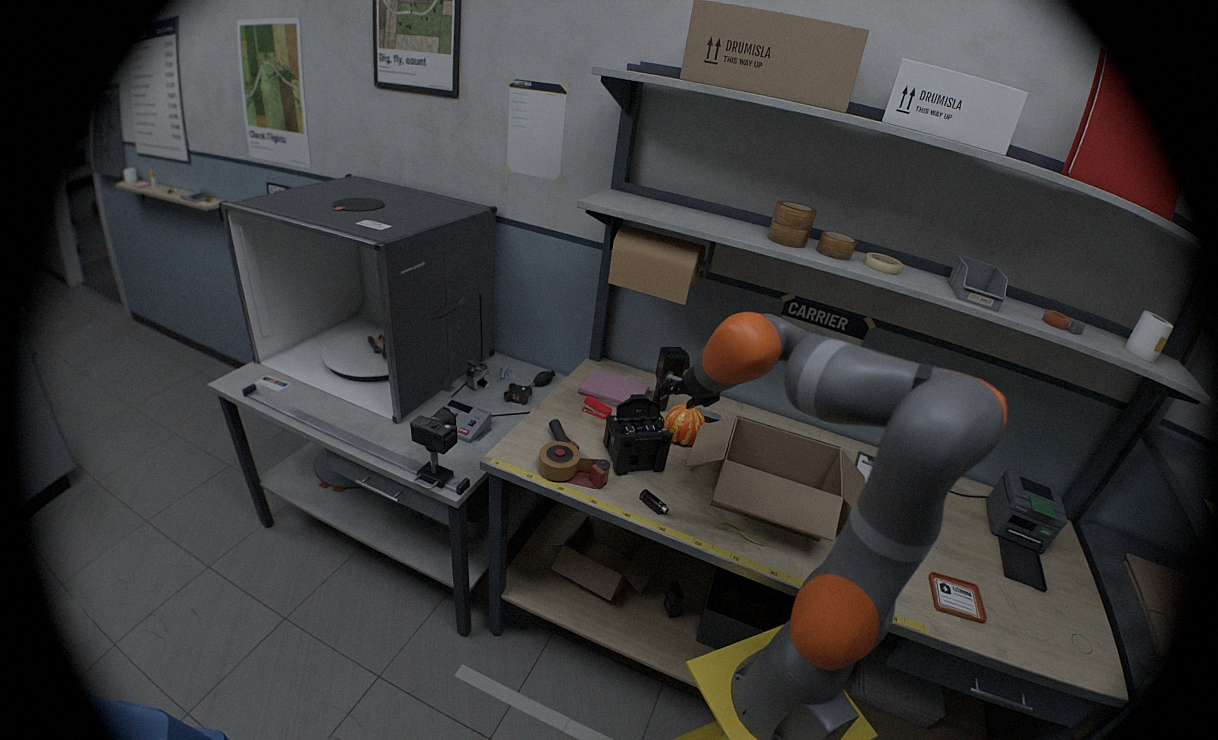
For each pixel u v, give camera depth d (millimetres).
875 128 1108
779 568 1268
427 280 1644
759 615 1861
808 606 883
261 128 2113
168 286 2984
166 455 2398
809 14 1267
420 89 1755
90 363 2886
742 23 1113
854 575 832
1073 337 1167
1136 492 1491
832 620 846
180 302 3008
